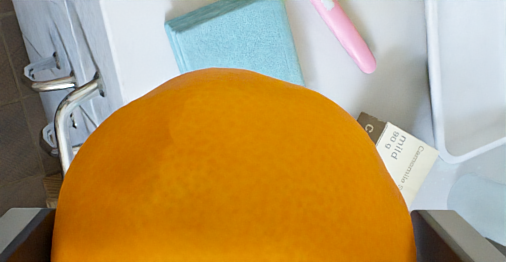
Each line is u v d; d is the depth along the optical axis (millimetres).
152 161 83
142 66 380
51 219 103
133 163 85
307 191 82
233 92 91
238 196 80
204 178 80
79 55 545
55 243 94
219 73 97
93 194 87
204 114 86
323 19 424
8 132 1157
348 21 426
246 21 380
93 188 88
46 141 643
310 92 100
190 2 382
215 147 83
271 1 384
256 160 82
